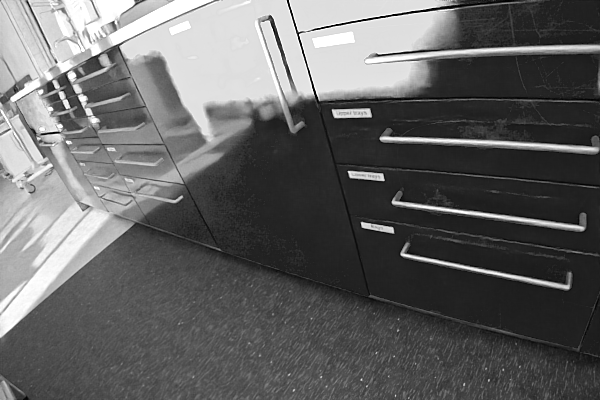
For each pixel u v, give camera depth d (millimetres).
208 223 1213
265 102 719
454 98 496
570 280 518
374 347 904
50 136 1797
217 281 1319
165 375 1015
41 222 2463
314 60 592
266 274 1273
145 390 984
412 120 555
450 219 624
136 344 1157
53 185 3204
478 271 607
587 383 632
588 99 384
